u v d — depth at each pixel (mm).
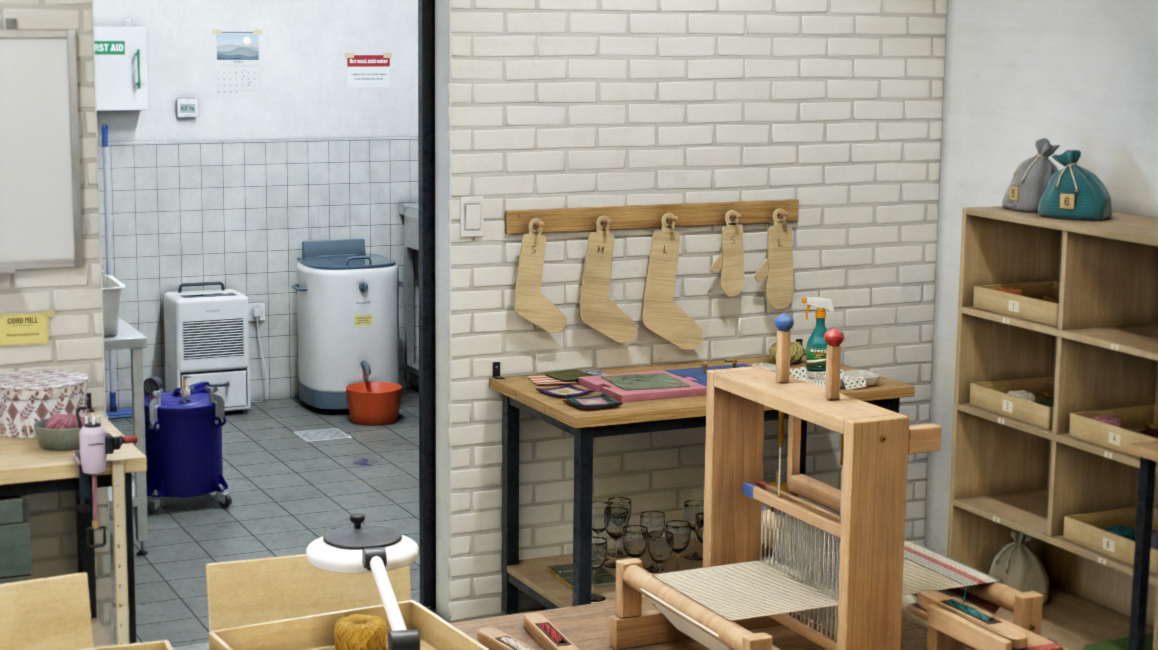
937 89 6104
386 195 8885
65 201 4946
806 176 5939
